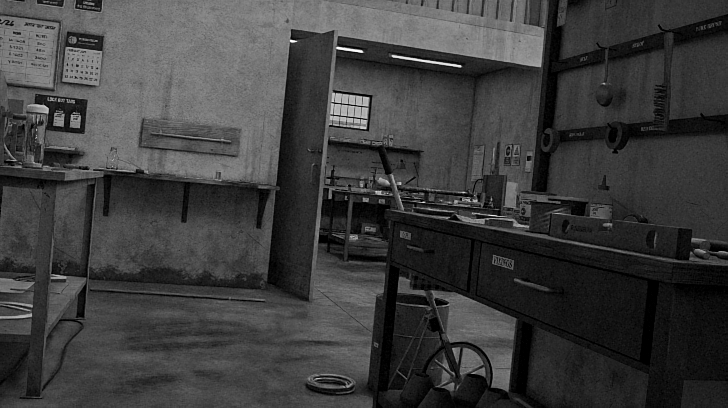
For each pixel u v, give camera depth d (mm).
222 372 3298
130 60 5559
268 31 5832
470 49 8659
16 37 5322
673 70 2033
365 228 11456
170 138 5647
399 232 2435
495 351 4343
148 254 5657
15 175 2590
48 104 5411
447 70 11961
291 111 6056
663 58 2080
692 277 1100
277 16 5846
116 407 2665
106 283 5431
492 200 7828
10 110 5343
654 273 1129
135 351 3512
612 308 1255
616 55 2259
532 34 8868
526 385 2682
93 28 5477
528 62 8869
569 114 2560
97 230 5548
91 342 3597
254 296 5522
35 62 5366
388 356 2533
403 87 11958
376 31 8340
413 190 7934
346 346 4097
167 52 5631
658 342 1134
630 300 1208
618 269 1221
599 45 2239
